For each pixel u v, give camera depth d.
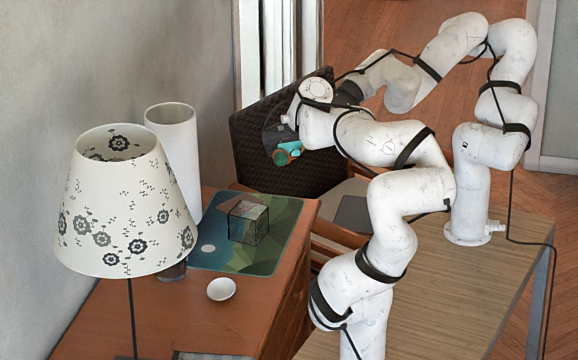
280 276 2.815
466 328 2.710
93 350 2.574
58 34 2.438
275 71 4.691
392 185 2.117
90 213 2.152
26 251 2.399
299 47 4.732
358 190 3.757
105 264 2.166
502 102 2.904
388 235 2.126
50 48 2.406
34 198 2.410
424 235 3.055
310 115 2.430
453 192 2.157
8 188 2.285
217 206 3.087
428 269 2.919
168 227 2.194
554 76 4.539
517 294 2.849
